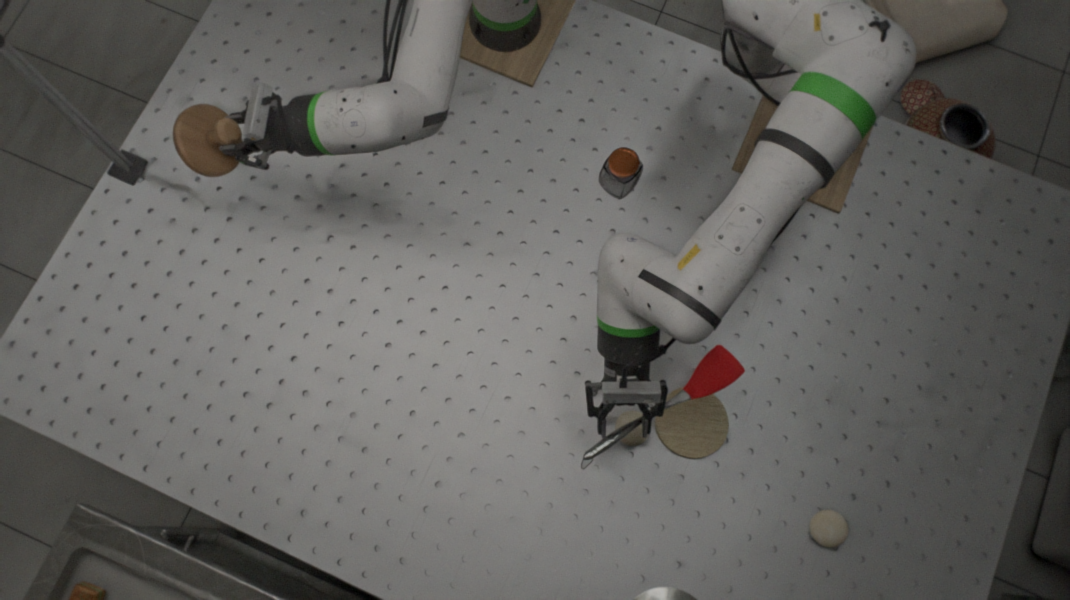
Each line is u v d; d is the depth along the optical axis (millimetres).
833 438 1682
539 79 1876
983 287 1767
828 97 1199
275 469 1657
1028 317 1749
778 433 1684
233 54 1885
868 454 1675
